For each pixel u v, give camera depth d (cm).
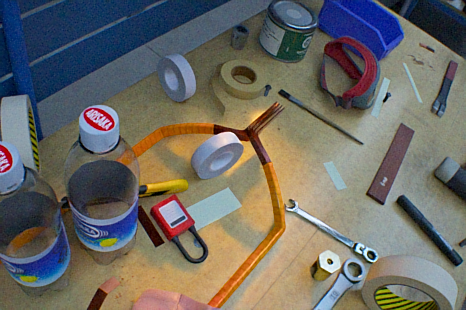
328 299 49.8
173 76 65.1
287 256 53.1
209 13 220.4
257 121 58.2
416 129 74.0
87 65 60.4
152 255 49.4
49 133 152.5
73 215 39.9
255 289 49.5
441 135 74.7
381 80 80.8
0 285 43.0
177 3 68.6
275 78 73.9
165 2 65.8
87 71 61.3
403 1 276.4
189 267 49.5
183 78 60.3
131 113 62.1
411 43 92.9
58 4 48.5
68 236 48.5
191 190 56.2
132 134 59.8
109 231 40.1
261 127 56.8
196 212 54.2
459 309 53.0
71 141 56.8
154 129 61.2
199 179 57.5
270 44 75.7
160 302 43.7
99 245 42.3
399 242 57.9
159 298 44.3
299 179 61.2
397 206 61.9
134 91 65.0
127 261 48.3
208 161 53.6
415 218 59.8
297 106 70.6
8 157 28.4
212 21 216.4
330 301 49.7
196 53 73.6
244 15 226.1
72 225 49.4
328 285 51.7
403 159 68.5
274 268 51.7
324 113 71.0
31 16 46.3
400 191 63.9
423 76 85.4
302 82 74.8
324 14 84.3
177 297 45.9
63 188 52.2
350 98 68.8
